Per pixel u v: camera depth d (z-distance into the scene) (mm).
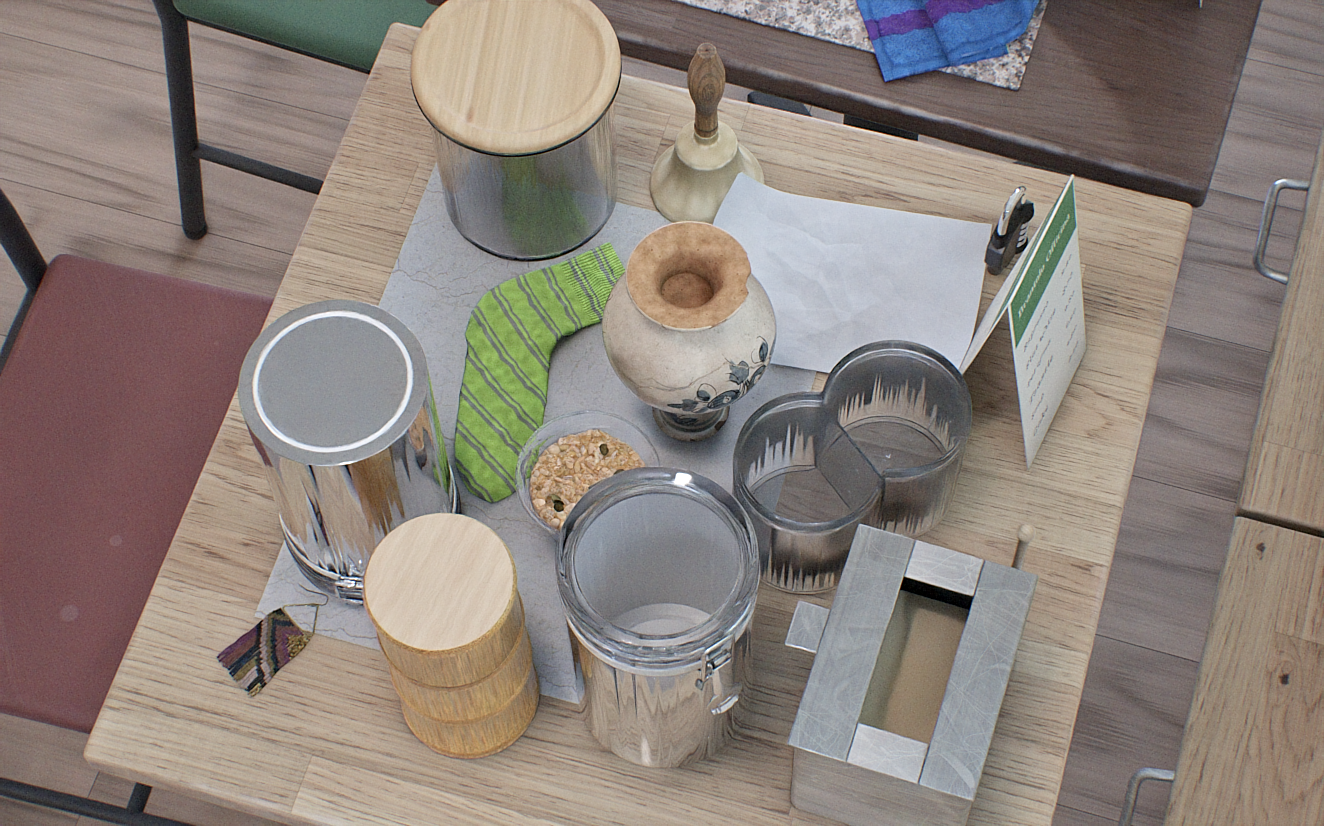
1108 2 1856
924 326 1727
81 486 2010
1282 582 1950
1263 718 1897
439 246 1769
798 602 1507
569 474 1619
